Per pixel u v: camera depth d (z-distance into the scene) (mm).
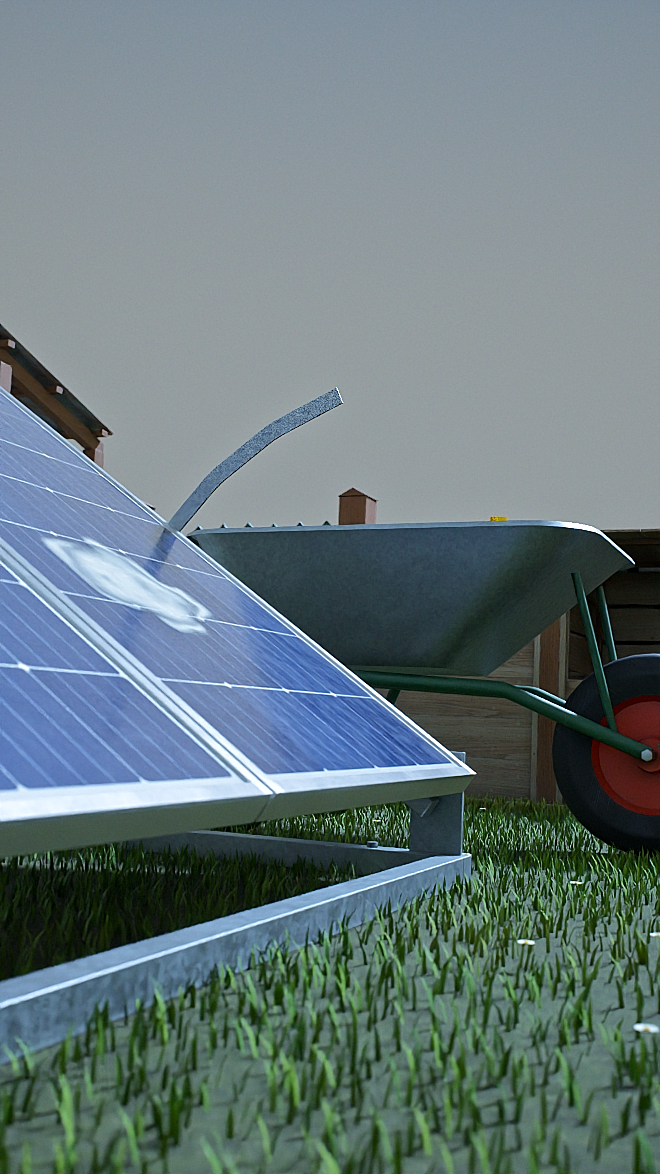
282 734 1296
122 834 888
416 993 949
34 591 1206
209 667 1354
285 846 1800
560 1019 929
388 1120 685
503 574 2091
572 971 1023
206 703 1225
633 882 1785
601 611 2362
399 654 2212
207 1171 597
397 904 1381
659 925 1352
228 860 1818
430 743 1723
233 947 1042
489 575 2095
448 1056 822
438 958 1144
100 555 1506
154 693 1136
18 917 1189
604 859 1910
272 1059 764
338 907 1262
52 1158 605
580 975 1110
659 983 989
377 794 1367
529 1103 728
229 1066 775
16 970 994
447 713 3673
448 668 2227
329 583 2221
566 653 3571
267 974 1053
